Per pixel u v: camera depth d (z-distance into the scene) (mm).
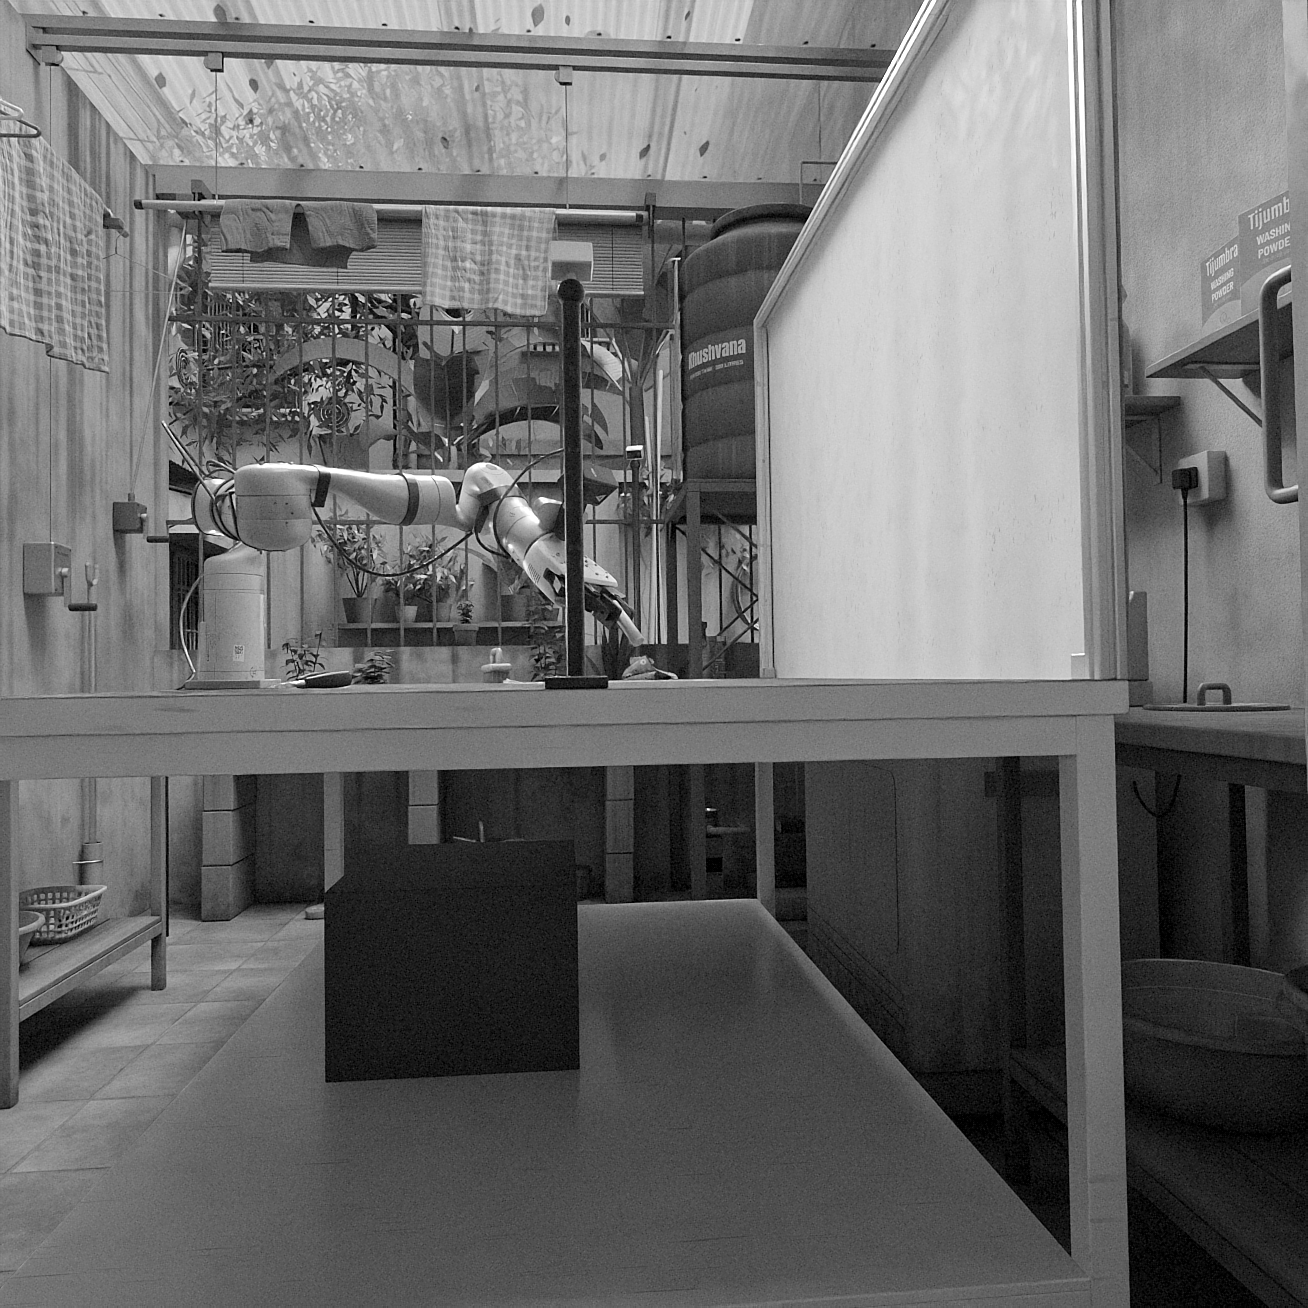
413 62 3048
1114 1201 981
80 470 3205
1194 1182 1179
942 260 1462
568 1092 1434
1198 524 1818
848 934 2164
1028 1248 1029
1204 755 1108
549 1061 1511
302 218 3021
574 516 971
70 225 2477
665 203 4010
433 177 3929
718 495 3442
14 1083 1971
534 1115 1360
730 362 3319
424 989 1497
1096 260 995
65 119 3137
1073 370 1095
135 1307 955
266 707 909
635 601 2607
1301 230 698
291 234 3016
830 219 2059
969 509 1382
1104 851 990
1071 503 1103
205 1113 1382
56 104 3081
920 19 1450
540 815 3872
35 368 2938
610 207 4011
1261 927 1666
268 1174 1208
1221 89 1739
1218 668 1767
